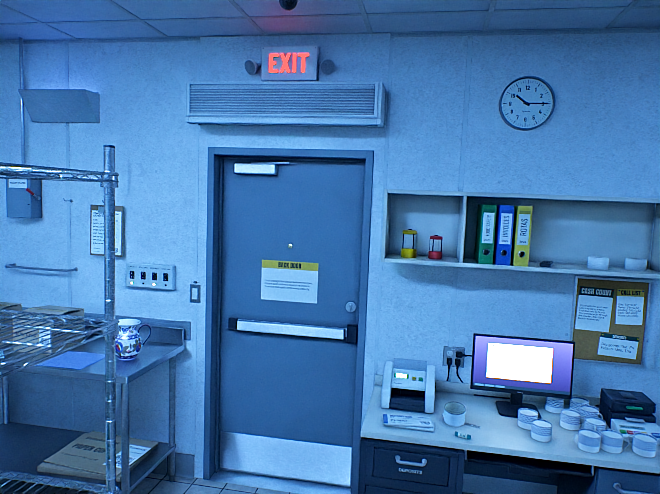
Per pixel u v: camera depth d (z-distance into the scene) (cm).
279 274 316.4
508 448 225.8
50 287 335.5
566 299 276.9
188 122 287.8
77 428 341.7
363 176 301.2
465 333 288.5
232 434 332.2
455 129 279.4
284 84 273.3
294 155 296.0
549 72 268.0
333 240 308.1
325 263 310.4
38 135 326.8
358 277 307.4
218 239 318.6
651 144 262.3
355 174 302.0
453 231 283.4
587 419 245.3
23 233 335.5
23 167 93.5
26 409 347.8
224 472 334.7
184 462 327.8
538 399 280.8
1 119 330.7
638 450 224.2
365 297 296.0
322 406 319.2
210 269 312.2
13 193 322.5
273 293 318.2
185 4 250.7
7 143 331.5
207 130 305.6
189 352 321.3
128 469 269.9
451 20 258.4
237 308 323.6
